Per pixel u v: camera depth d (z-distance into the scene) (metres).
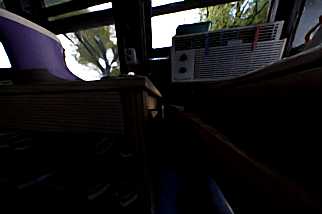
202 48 0.350
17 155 0.289
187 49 0.358
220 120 0.078
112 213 0.235
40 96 0.142
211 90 0.098
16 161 0.259
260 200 0.064
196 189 0.462
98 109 0.129
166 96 0.512
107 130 0.136
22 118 0.163
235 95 0.060
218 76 0.357
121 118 0.127
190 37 0.342
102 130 0.138
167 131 0.241
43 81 0.202
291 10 0.374
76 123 0.144
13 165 0.244
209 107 0.102
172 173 0.567
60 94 0.134
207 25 0.339
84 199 0.270
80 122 0.142
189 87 0.441
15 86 0.145
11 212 0.344
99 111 0.130
